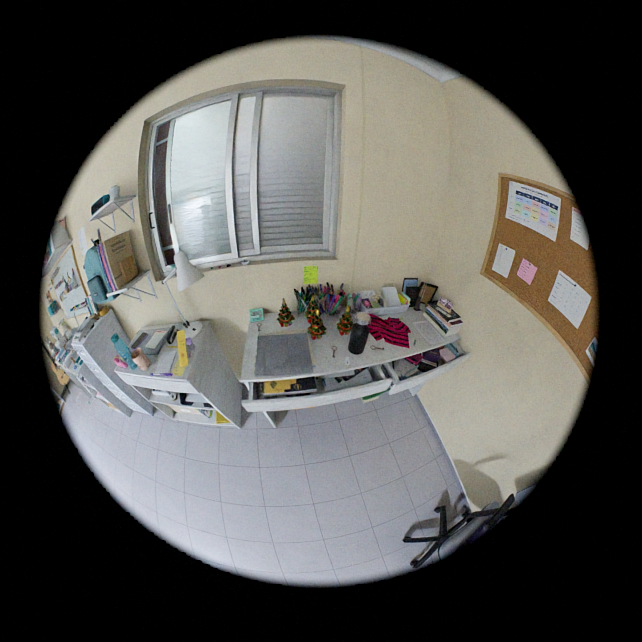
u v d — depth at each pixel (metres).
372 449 0.898
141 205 0.417
